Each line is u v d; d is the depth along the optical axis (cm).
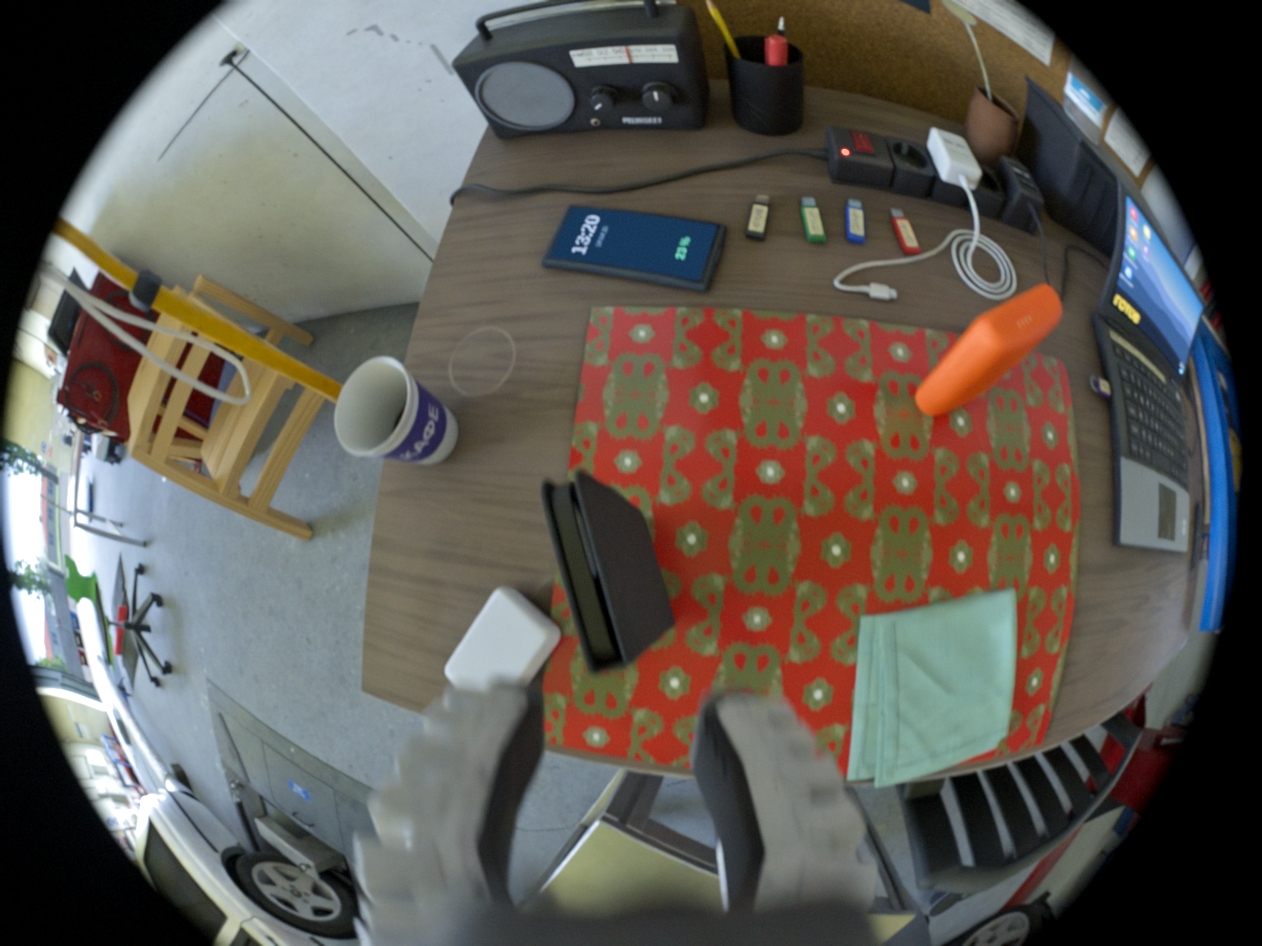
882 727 29.8
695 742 10.4
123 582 175.0
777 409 36.2
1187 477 18.5
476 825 5.9
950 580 31.0
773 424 36.1
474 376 42.7
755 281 38.8
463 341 43.7
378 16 28.7
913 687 29.8
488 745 8.0
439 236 85.3
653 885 32.1
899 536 32.5
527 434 40.5
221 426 108.8
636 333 39.7
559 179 45.4
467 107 51.6
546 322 42.1
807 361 36.3
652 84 36.5
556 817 103.9
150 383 76.9
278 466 117.0
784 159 40.5
